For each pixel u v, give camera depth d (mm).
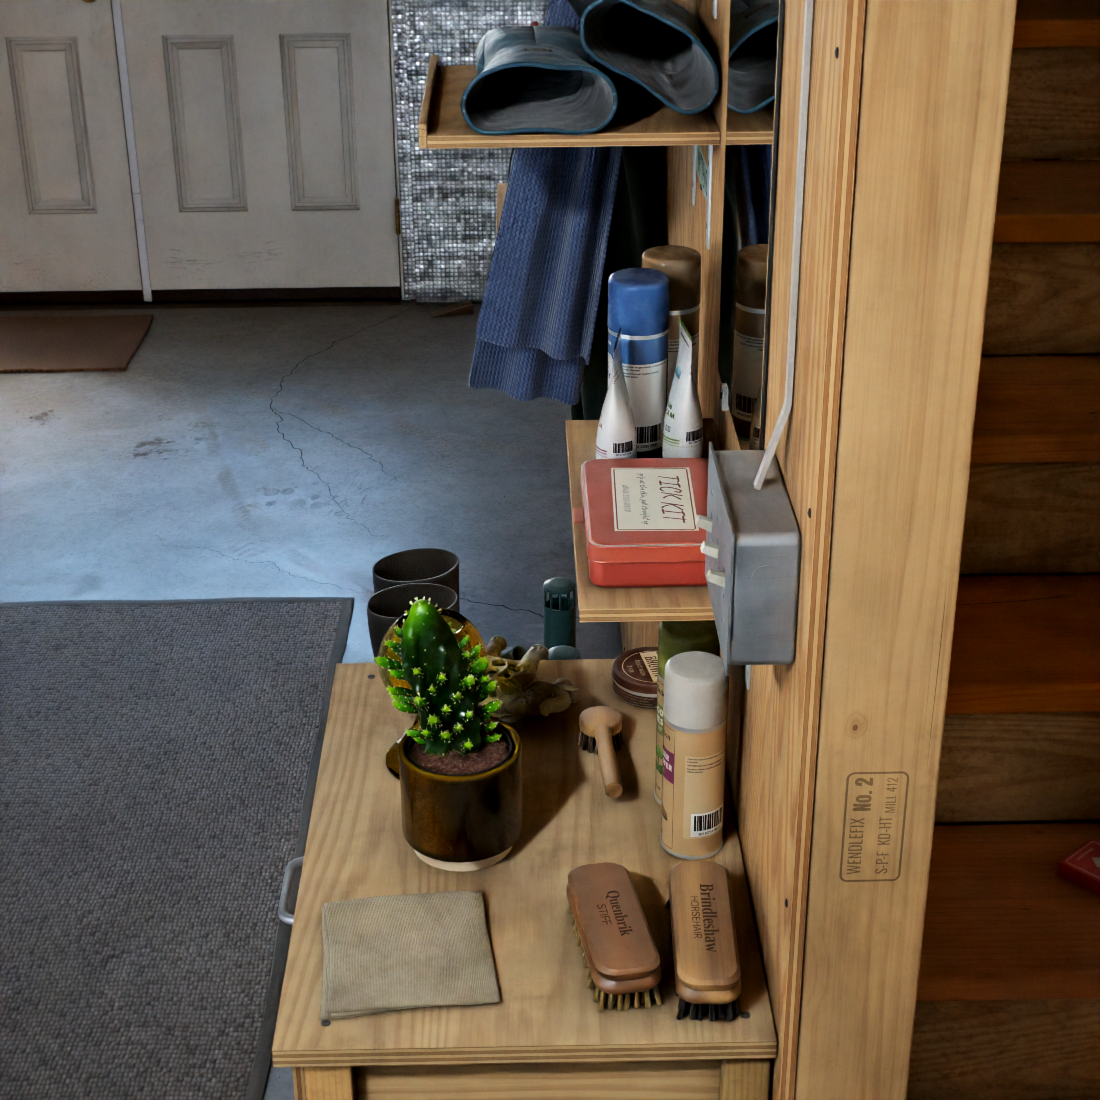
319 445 4696
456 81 1980
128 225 5576
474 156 5465
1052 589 2280
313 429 4791
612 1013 1490
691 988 1461
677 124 1799
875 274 1169
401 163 5498
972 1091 2024
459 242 5579
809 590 1268
